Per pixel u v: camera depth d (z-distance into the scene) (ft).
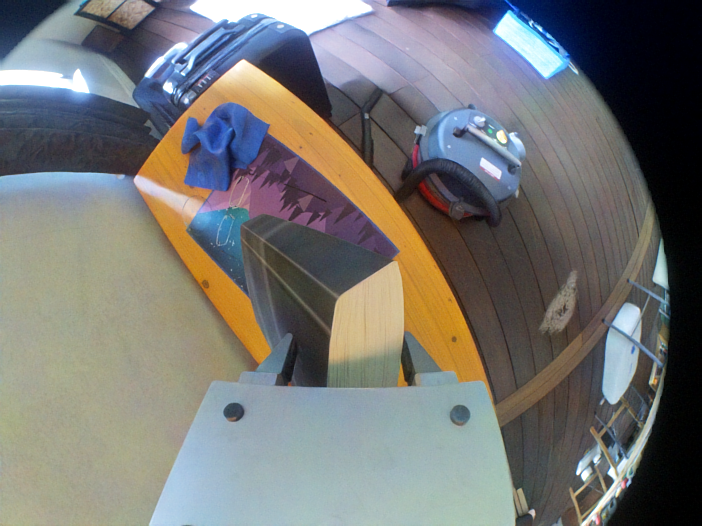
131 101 2.390
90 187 1.180
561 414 2.288
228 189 1.236
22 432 0.383
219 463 0.170
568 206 1.497
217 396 0.231
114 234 1.243
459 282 2.572
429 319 1.144
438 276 1.067
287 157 1.094
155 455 0.817
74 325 0.800
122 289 1.135
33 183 0.725
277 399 0.218
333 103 2.298
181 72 1.107
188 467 0.167
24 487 0.263
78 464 0.520
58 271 0.810
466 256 2.445
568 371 2.113
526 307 2.286
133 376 0.953
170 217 1.403
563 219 1.624
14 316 0.529
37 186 0.756
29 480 0.301
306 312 0.313
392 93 2.016
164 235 1.674
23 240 0.642
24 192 0.659
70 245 0.920
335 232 1.156
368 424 0.180
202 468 0.167
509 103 1.346
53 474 0.406
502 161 1.202
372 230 1.099
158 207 1.407
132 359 0.995
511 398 2.683
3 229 0.520
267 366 0.333
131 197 1.533
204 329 1.532
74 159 0.812
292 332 0.387
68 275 0.859
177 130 1.193
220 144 0.992
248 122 0.957
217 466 0.168
